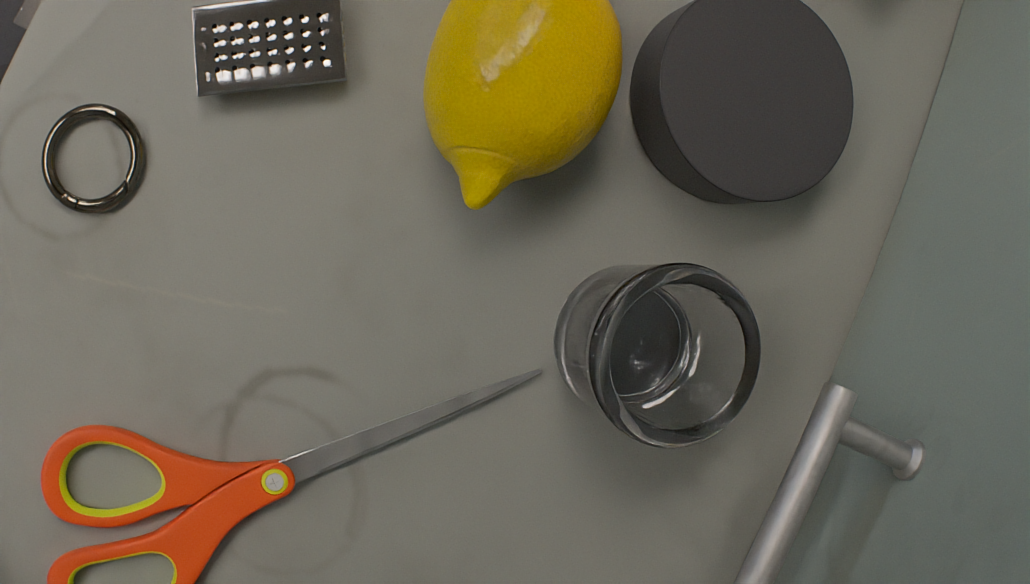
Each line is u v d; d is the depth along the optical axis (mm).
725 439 351
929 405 296
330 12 295
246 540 307
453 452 324
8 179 280
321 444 312
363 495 317
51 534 288
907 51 365
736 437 352
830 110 322
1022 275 276
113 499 294
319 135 307
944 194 335
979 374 278
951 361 294
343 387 313
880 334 339
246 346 304
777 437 357
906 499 286
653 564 346
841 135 324
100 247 290
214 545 297
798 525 276
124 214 292
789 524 275
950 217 326
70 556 284
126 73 289
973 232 310
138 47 290
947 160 342
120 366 294
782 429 357
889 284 347
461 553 327
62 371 288
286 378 308
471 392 319
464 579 327
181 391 299
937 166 347
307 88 305
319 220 309
